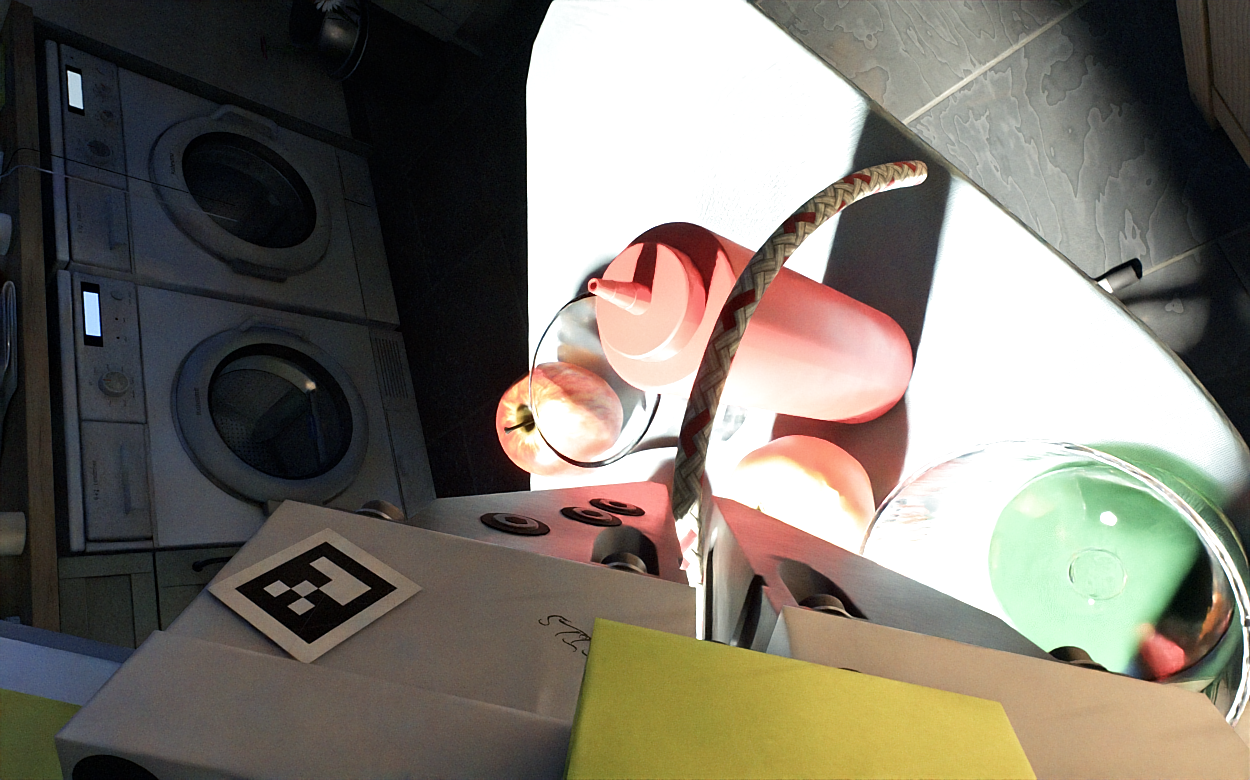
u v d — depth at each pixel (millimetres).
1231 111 859
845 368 290
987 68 1177
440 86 2122
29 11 1662
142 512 1456
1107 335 294
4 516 1278
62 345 1476
